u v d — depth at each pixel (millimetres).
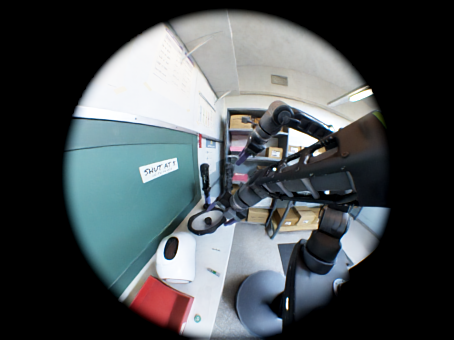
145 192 224
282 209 1276
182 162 434
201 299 105
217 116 939
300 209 1140
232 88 644
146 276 116
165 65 155
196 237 349
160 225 278
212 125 832
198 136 590
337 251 98
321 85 587
